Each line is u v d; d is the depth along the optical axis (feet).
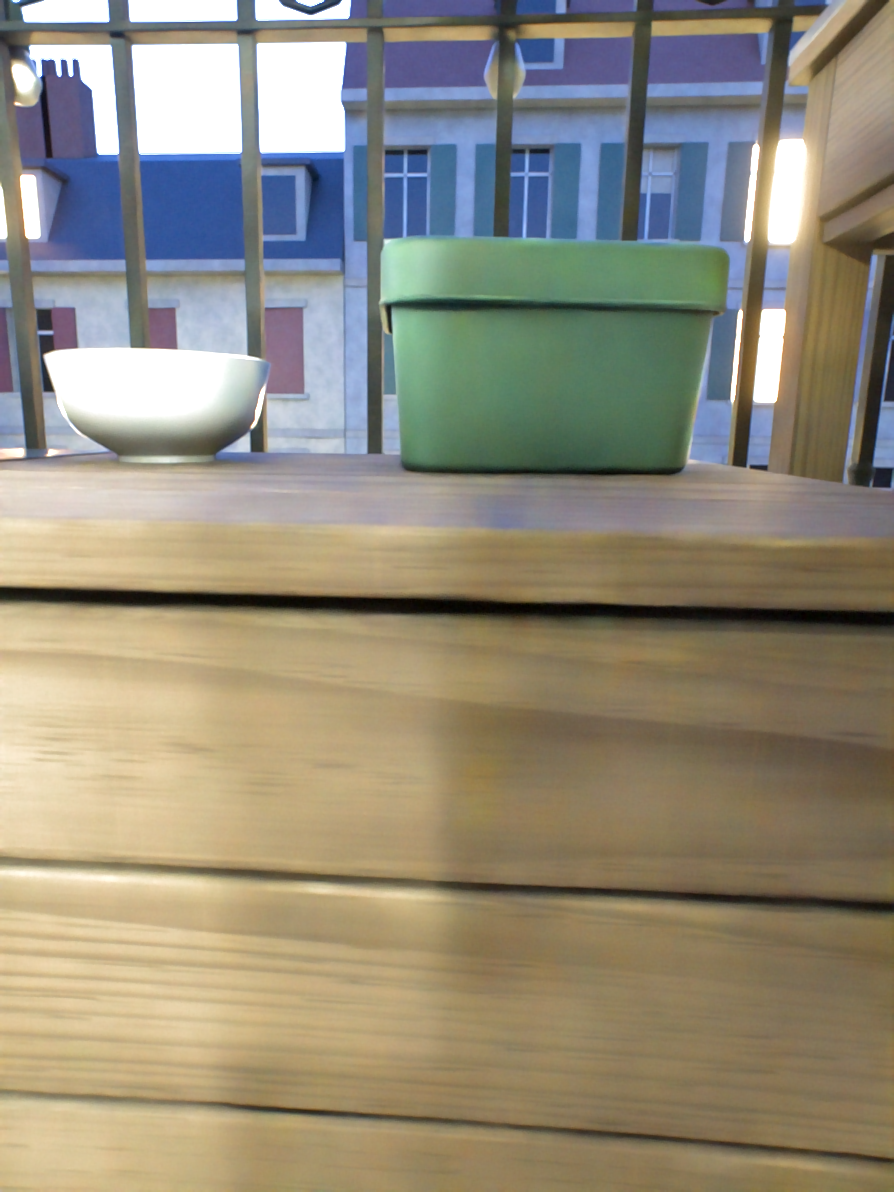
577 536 0.601
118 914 0.755
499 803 0.702
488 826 0.708
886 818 0.681
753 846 0.695
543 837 0.707
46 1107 0.812
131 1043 0.786
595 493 0.931
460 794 0.703
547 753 0.689
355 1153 0.797
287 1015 0.767
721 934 0.716
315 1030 0.768
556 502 0.813
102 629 0.692
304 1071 0.780
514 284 1.189
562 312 1.220
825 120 1.715
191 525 0.621
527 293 1.193
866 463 2.086
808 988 0.722
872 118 1.500
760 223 1.982
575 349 1.238
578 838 0.705
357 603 0.701
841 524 0.661
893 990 0.716
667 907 0.716
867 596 0.595
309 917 0.741
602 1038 0.748
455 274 1.182
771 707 0.667
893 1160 0.769
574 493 0.926
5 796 0.735
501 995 0.746
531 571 0.608
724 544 0.594
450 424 1.262
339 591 0.623
